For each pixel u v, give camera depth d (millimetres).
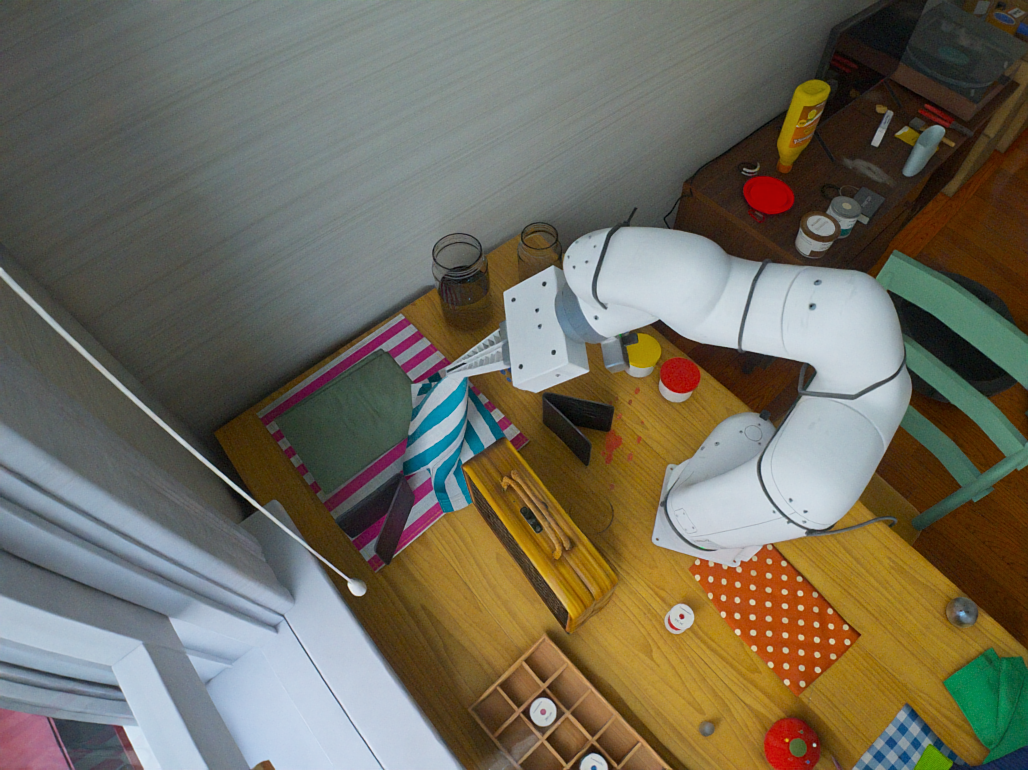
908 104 1778
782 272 492
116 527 436
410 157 946
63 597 388
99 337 766
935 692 762
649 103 1297
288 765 652
